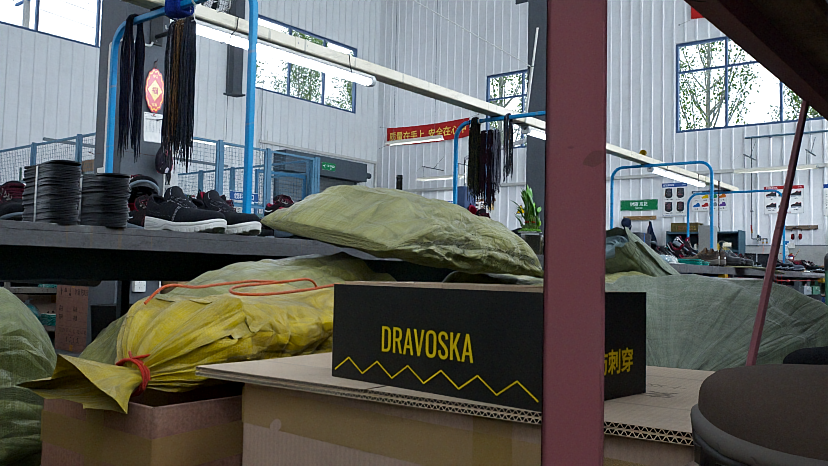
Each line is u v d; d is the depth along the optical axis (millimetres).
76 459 1113
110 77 3350
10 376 1237
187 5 3031
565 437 372
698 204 13204
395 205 2039
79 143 9676
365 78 4112
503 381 785
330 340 1350
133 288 5352
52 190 1957
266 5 15410
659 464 704
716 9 554
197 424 1053
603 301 366
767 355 1586
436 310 856
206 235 2304
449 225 2067
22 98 11613
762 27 626
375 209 2024
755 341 658
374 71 4140
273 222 2089
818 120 12121
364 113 17644
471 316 820
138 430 1018
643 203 13818
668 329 1679
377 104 17987
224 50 14581
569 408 372
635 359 878
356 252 2817
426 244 1985
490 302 803
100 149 5479
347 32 17246
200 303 1179
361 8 17624
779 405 419
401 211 2029
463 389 822
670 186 13527
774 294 1742
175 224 2343
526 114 5020
